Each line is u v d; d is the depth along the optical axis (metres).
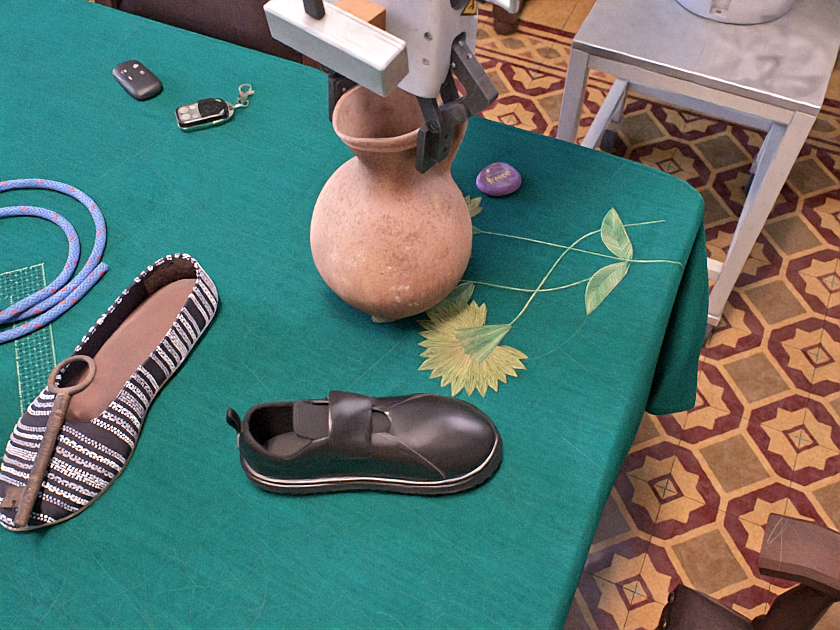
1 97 0.907
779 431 1.506
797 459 1.473
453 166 0.844
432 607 0.584
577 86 1.298
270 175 0.837
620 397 0.676
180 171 0.841
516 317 0.733
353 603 0.587
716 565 1.362
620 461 0.681
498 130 0.874
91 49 0.957
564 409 0.676
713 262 1.475
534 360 0.706
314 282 0.756
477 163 0.847
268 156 0.853
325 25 0.482
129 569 0.601
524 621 0.574
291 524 0.621
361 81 0.488
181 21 1.207
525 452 0.654
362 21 0.482
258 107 0.898
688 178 1.884
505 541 0.611
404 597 0.589
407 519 0.623
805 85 1.175
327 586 0.594
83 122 0.884
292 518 0.624
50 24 0.984
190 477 0.643
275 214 0.806
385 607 0.585
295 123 0.883
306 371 0.700
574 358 0.706
